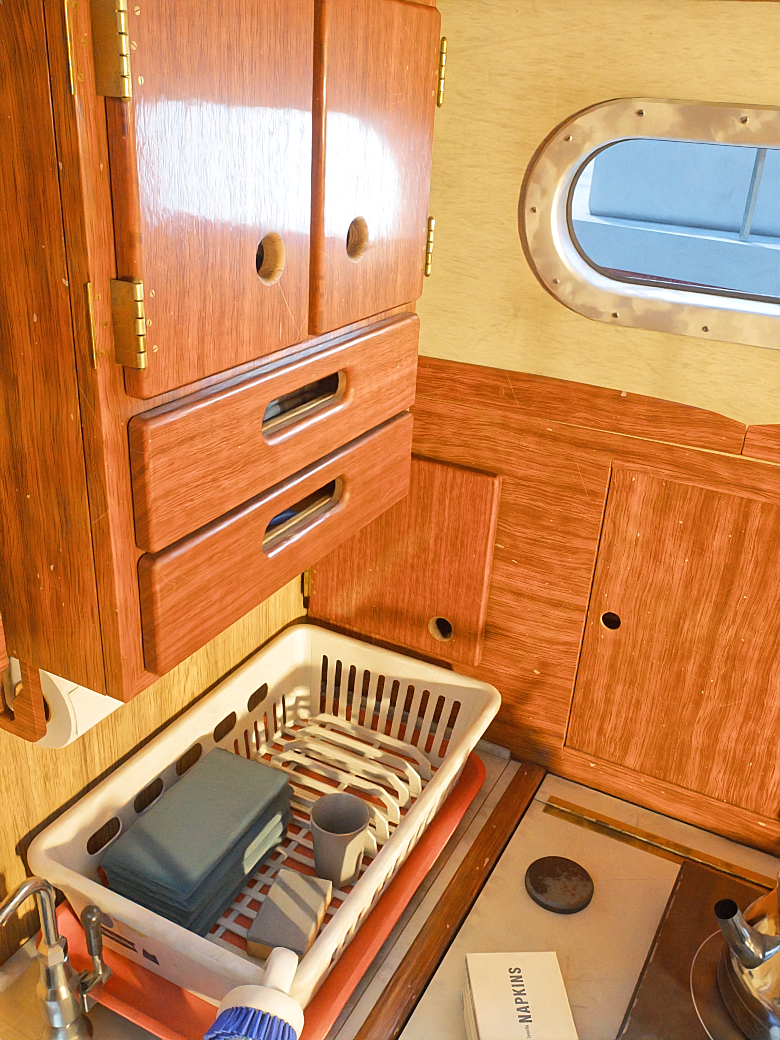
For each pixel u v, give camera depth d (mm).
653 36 781
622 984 941
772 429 907
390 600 1228
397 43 718
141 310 532
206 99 542
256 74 577
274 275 653
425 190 823
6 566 651
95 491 579
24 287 545
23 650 678
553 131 855
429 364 1028
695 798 1139
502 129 873
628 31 787
